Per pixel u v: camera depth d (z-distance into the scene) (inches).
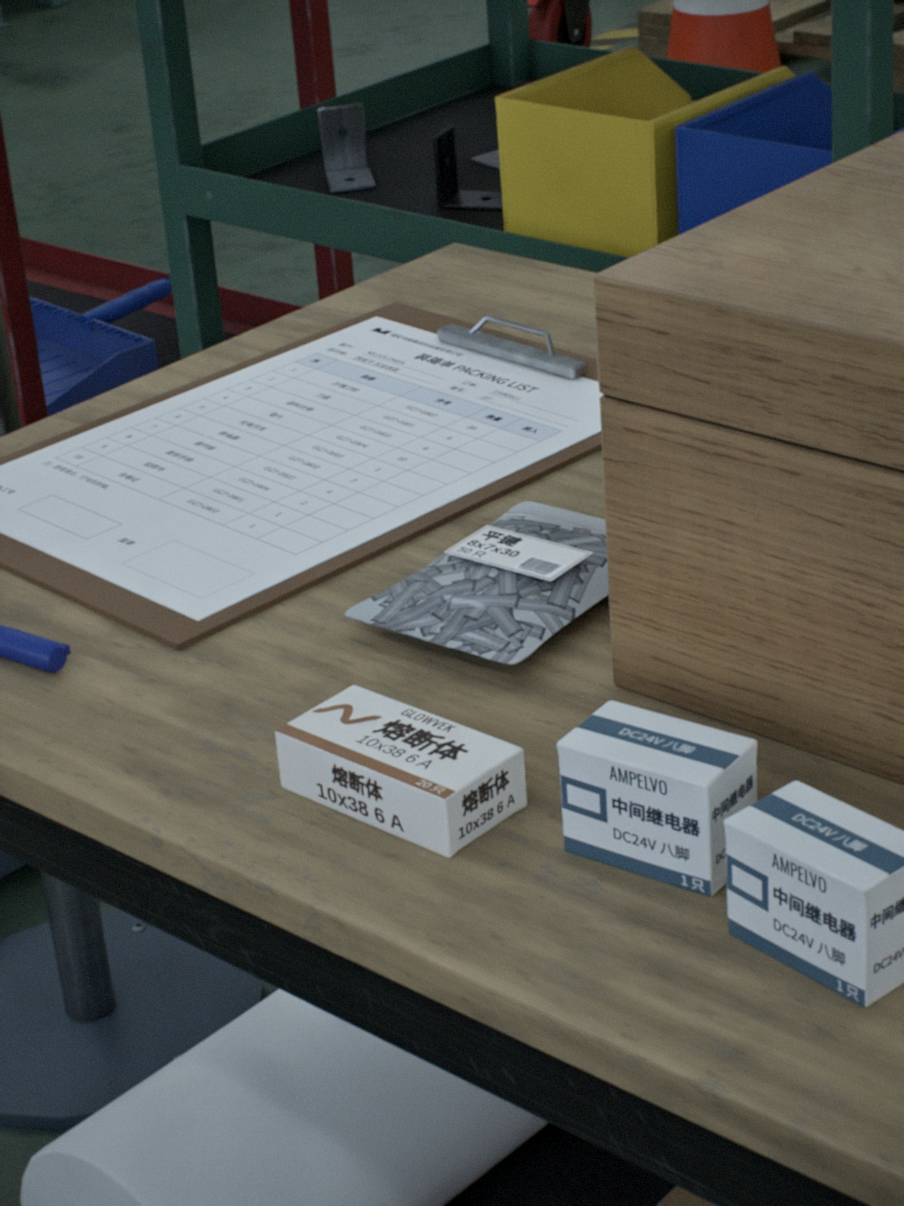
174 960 74.43
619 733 33.30
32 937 76.09
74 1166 48.56
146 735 37.84
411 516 44.00
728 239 36.14
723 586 35.77
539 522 42.25
